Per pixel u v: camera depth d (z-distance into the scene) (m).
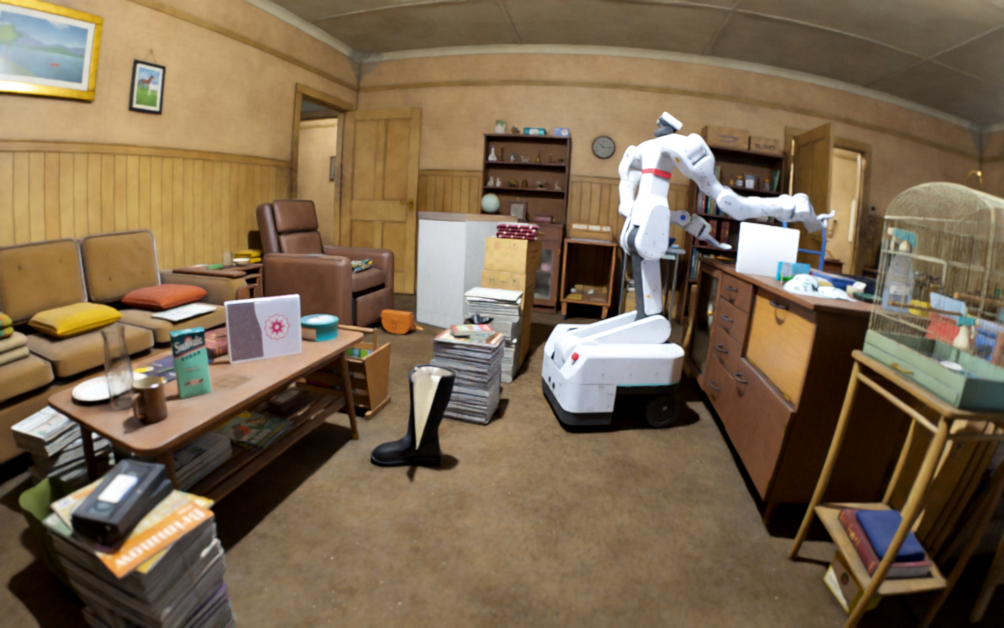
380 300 3.445
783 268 1.379
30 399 1.141
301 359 1.400
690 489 1.520
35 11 1.283
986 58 1.784
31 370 1.136
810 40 2.804
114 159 2.088
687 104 3.992
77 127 1.789
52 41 1.451
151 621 0.526
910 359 0.732
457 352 1.992
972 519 0.777
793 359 1.205
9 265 1.395
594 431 1.992
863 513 0.876
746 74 3.755
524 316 2.761
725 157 3.988
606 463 1.717
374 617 0.935
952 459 0.857
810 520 1.046
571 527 1.327
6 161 1.401
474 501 1.451
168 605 0.548
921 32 1.961
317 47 3.870
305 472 1.527
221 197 3.075
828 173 3.039
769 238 1.660
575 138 4.350
